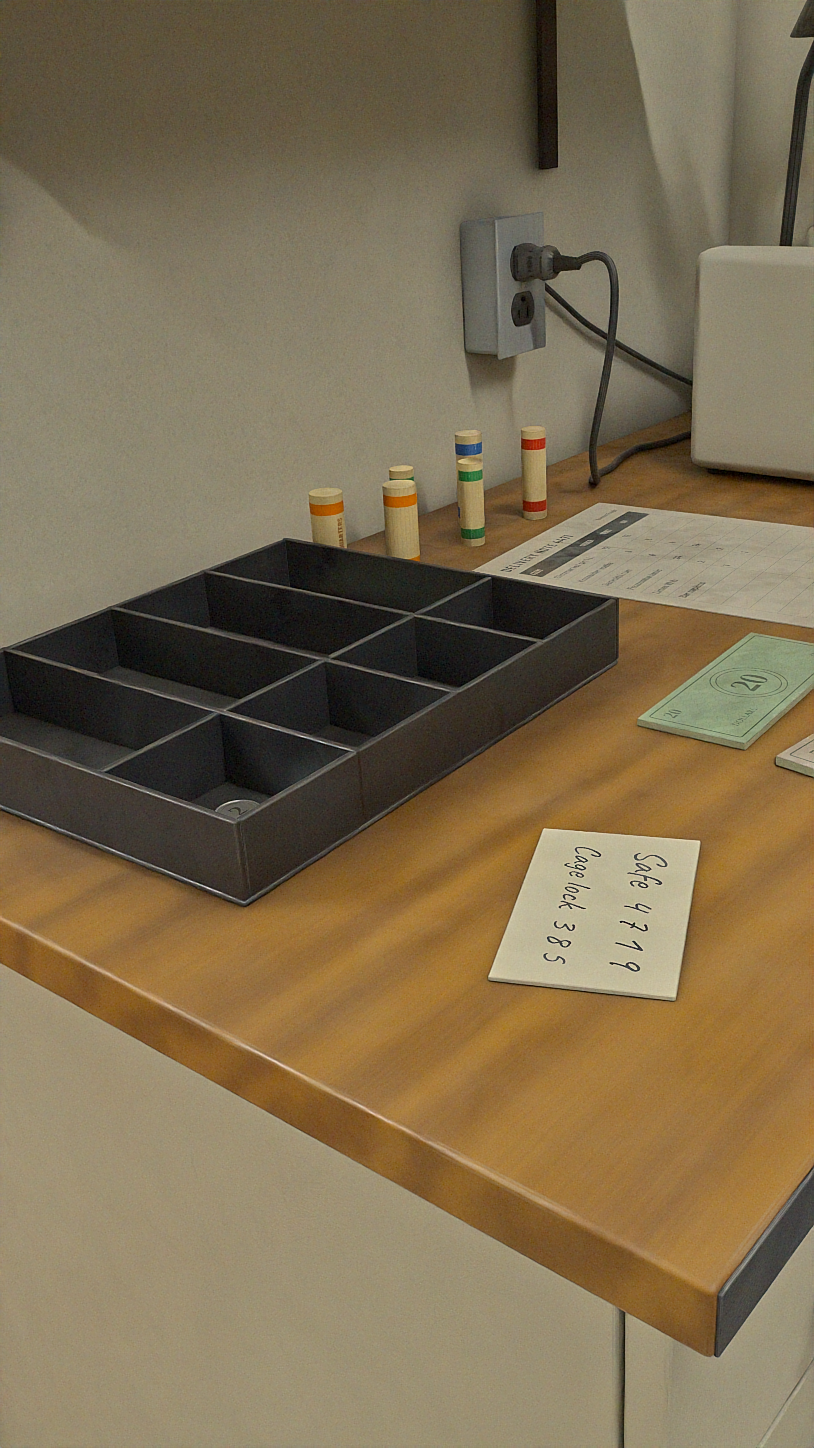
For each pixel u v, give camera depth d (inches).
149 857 25.62
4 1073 27.82
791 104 56.55
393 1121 19.08
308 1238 22.36
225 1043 21.09
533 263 45.65
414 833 26.55
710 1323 16.29
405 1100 19.44
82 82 33.75
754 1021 20.63
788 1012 20.78
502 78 46.03
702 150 56.97
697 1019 20.75
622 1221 17.12
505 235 45.42
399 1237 20.61
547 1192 17.65
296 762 27.14
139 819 25.37
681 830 26.07
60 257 34.38
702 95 56.00
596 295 53.30
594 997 21.40
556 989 21.65
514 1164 18.14
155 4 34.87
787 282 45.02
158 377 37.63
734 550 41.48
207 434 39.46
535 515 45.79
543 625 34.64
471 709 28.88
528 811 27.11
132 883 25.42
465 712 28.72
